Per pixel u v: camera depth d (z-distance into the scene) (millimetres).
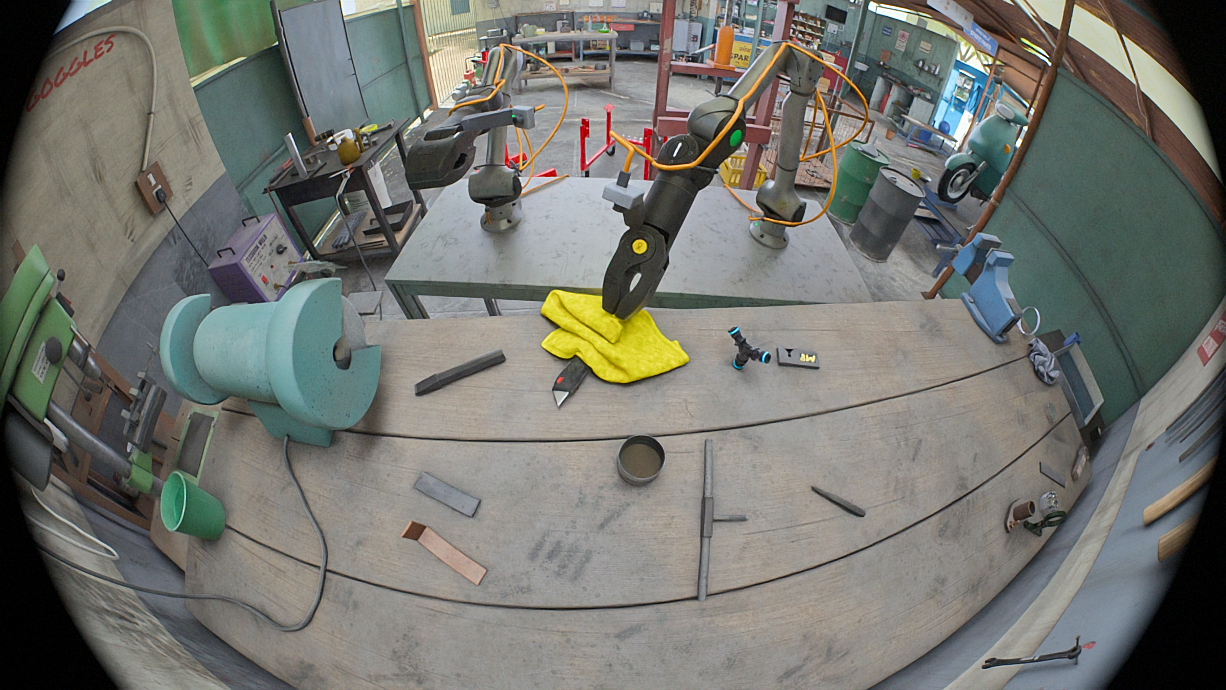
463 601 307
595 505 397
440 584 315
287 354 254
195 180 854
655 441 418
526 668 258
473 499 388
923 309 619
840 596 297
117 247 423
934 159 3949
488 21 5062
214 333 271
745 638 280
